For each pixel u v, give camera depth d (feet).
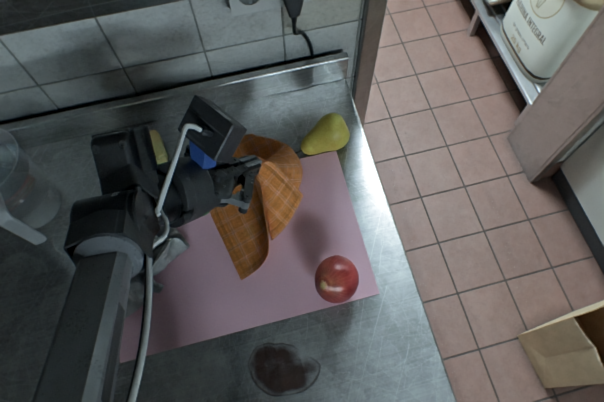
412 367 2.100
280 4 2.166
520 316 5.092
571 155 5.363
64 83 2.428
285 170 2.287
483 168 5.914
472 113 6.297
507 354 4.913
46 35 2.137
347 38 2.674
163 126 2.708
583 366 4.006
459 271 5.321
